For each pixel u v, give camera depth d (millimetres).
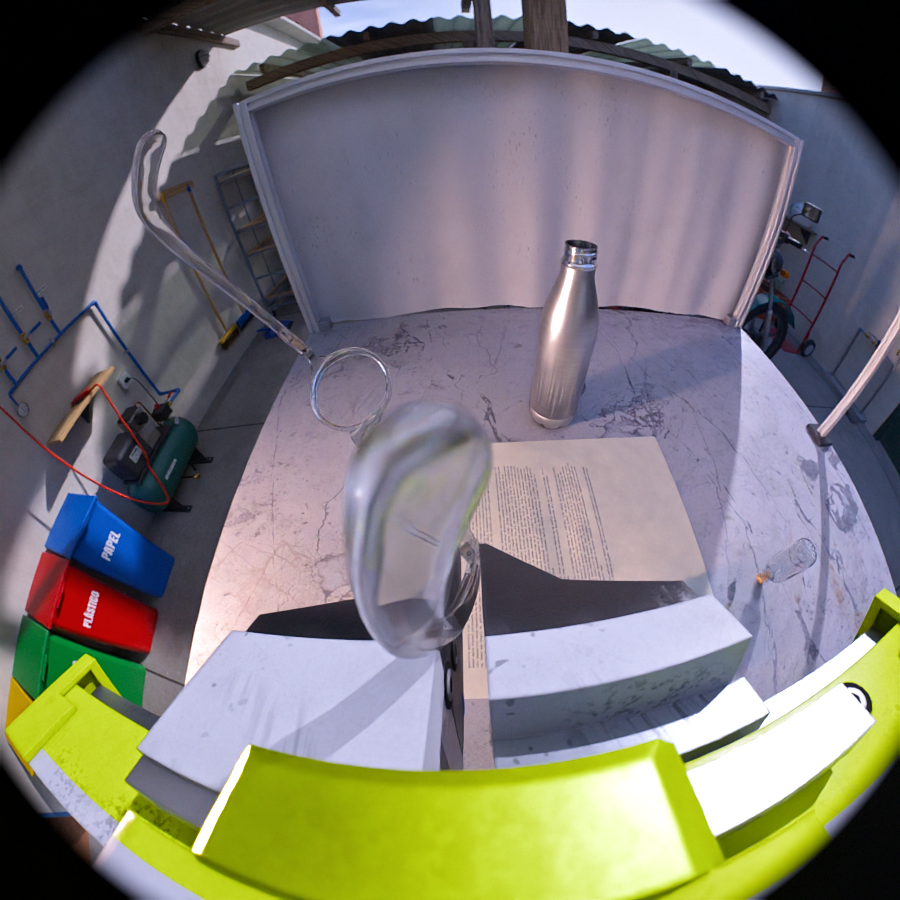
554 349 386
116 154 722
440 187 538
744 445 456
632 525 401
